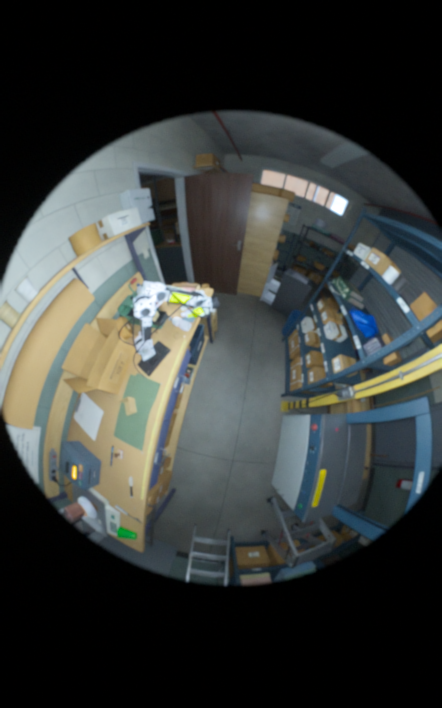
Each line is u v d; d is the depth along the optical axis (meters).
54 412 0.223
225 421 1.284
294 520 0.558
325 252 2.052
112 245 0.479
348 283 0.708
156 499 0.455
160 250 1.816
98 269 0.465
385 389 0.314
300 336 1.319
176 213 2.731
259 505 0.745
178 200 0.891
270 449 1.139
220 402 1.389
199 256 1.687
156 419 0.496
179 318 0.745
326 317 0.944
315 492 0.374
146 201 0.432
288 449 0.884
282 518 0.465
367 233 1.307
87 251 0.236
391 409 0.313
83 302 0.332
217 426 1.247
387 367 0.442
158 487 0.502
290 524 0.525
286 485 0.637
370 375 1.554
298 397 1.475
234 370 1.602
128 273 0.750
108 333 0.517
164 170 0.346
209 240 1.436
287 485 0.626
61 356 0.333
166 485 0.673
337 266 2.533
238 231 1.278
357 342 0.523
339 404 1.248
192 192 0.791
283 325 2.070
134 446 0.401
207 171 0.711
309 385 0.942
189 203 0.928
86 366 0.431
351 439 0.545
